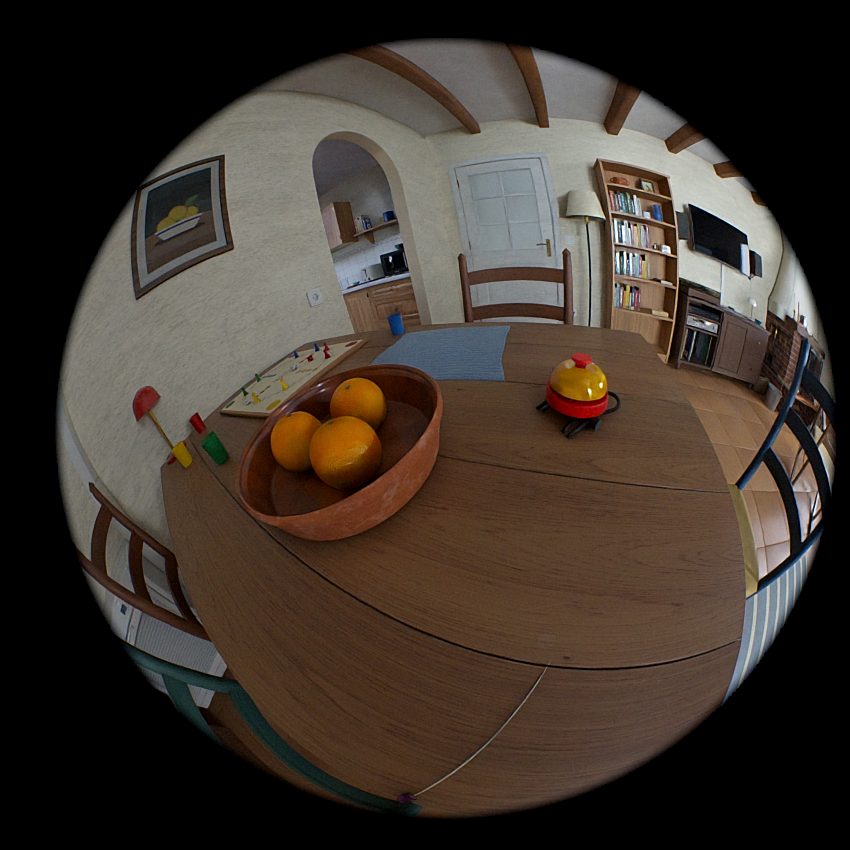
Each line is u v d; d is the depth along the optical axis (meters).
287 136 0.349
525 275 0.701
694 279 1.213
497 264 2.154
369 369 0.358
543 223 1.674
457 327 0.651
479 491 0.228
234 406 0.548
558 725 0.055
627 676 0.068
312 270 0.927
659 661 0.063
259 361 0.803
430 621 0.141
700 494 0.152
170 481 0.339
